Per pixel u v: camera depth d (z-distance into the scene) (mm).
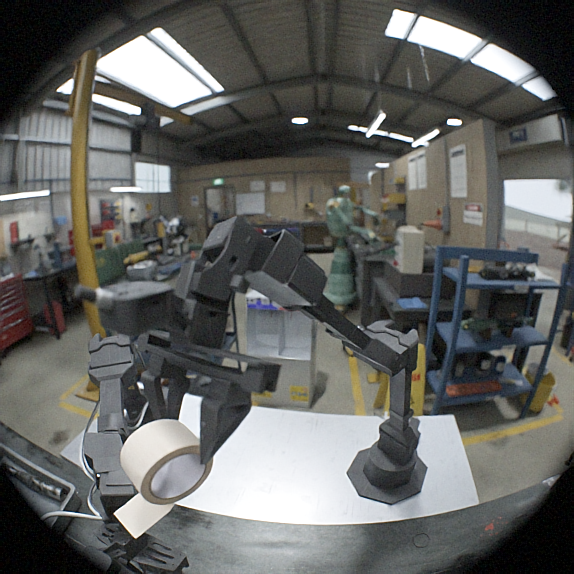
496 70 2896
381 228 5269
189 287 244
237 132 7935
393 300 2083
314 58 4200
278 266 272
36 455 476
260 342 2253
